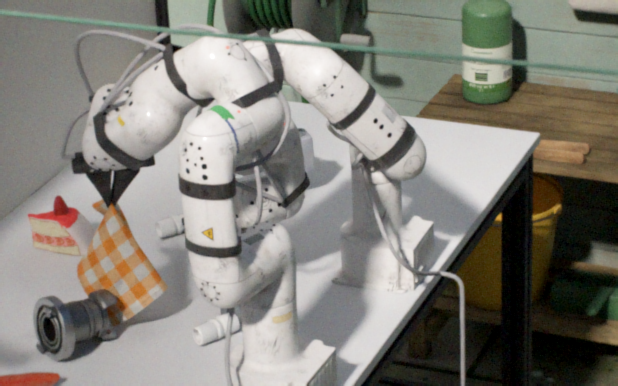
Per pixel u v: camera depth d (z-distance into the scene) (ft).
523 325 11.863
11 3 10.492
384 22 14.828
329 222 10.476
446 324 14.728
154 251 10.254
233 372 8.642
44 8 10.831
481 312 14.090
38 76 10.874
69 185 11.075
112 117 8.497
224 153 7.853
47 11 10.867
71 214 10.245
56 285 9.950
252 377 8.547
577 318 13.976
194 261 8.115
